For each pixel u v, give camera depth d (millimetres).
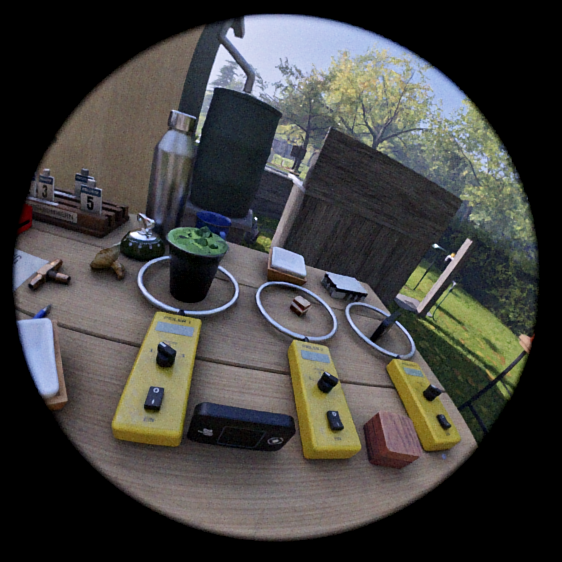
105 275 360
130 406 192
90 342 256
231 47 1257
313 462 234
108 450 174
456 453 291
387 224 1950
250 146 1567
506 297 4121
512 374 2260
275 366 335
